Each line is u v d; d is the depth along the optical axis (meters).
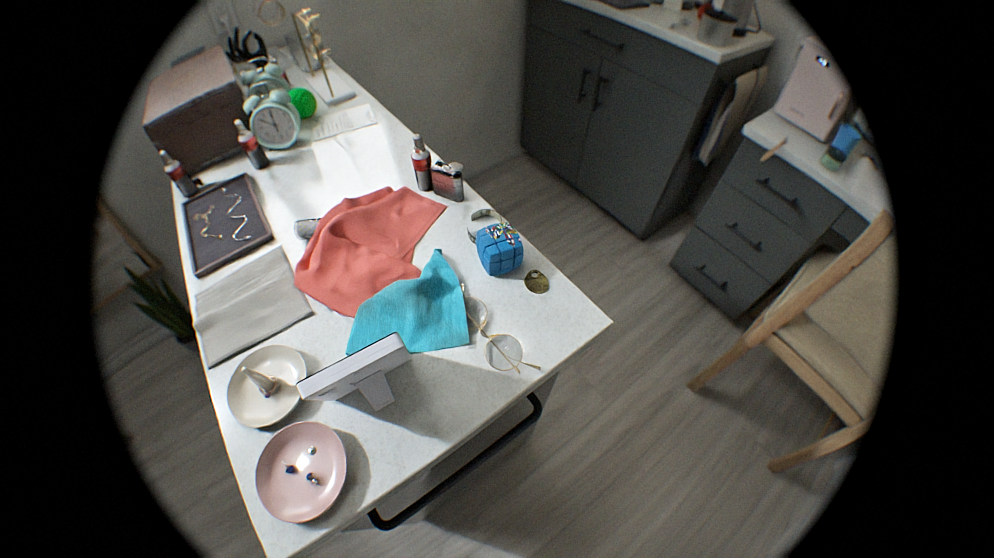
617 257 1.615
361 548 0.978
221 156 0.638
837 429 1.130
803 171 0.858
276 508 0.311
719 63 0.920
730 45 0.945
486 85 1.574
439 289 0.459
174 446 1.121
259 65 0.791
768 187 0.946
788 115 0.927
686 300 1.478
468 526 1.020
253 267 0.488
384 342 0.312
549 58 1.461
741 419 1.184
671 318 1.429
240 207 0.561
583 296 0.463
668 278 1.545
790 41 1.007
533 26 1.437
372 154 0.644
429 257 0.502
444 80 1.430
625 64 1.189
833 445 0.836
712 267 1.304
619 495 1.063
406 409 0.381
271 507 0.309
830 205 0.850
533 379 0.399
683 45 0.971
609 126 1.399
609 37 1.179
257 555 0.943
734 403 1.219
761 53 1.063
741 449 1.124
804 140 0.900
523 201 1.833
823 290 0.702
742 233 1.131
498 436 0.697
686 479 1.081
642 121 1.260
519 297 0.463
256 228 0.532
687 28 1.008
